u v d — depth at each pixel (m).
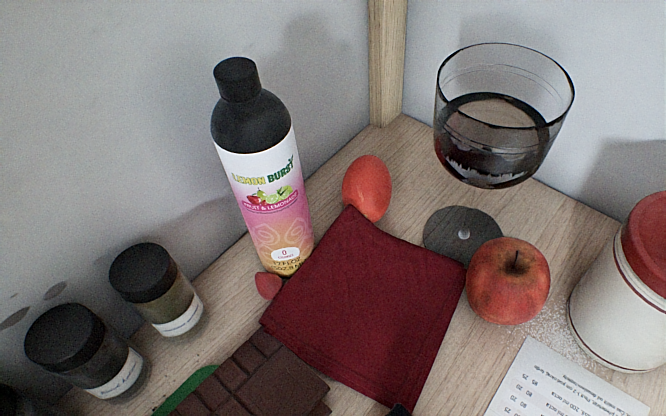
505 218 0.463
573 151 0.443
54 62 0.239
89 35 0.246
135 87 0.282
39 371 0.333
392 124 0.544
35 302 0.302
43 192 0.269
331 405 0.357
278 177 0.311
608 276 0.323
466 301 0.409
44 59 0.234
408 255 0.430
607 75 0.373
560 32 0.373
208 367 0.372
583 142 0.429
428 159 0.510
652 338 0.316
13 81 0.228
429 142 0.526
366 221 0.431
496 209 0.469
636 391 0.362
